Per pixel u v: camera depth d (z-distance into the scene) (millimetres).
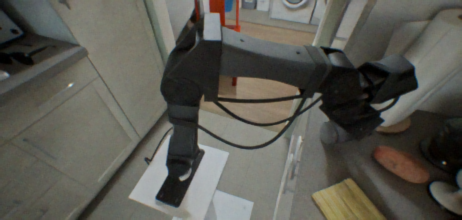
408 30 494
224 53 259
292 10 2953
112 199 1340
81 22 910
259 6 3345
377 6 492
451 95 579
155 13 1248
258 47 282
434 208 446
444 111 618
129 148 1435
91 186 1208
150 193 561
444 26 399
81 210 1192
